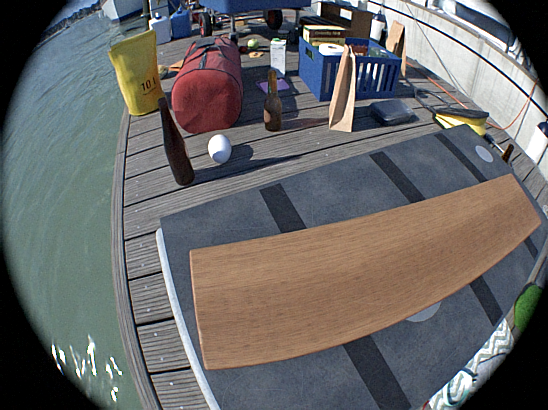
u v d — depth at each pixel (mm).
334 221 417
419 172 494
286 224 413
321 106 1061
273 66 1194
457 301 307
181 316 322
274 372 264
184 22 1831
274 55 1148
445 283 314
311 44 1064
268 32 1883
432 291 309
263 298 316
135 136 934
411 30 1753
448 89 1325
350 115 885
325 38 1052
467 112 847
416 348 269
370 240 372
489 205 410
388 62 977
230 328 287
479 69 1300
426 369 244
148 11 4638
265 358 262
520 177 808
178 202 717
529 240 359
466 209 406
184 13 1771
